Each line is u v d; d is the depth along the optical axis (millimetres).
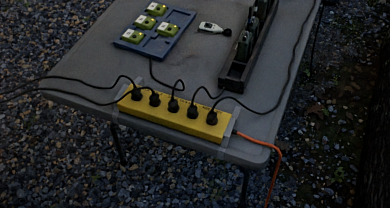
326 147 1913
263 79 1208
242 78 1127
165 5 1427
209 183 1793
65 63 1263
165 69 1241
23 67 2300
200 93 1172
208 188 1772
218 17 1413
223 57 1274
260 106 1137
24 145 1940
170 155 1896
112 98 1163
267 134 1072
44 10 2662
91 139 1961
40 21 2577
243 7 1450
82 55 1287
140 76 1221
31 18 2597
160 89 1184
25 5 2670
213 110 1021
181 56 1280
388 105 1750
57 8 2679
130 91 1036
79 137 1965
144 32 1328
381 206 1431
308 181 1793
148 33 1324
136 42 1286
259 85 1191
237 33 1353
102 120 2038
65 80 1213
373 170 1555
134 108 1091
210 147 1047
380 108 1772
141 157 1882
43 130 1991
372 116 1788
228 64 1182
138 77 1218
